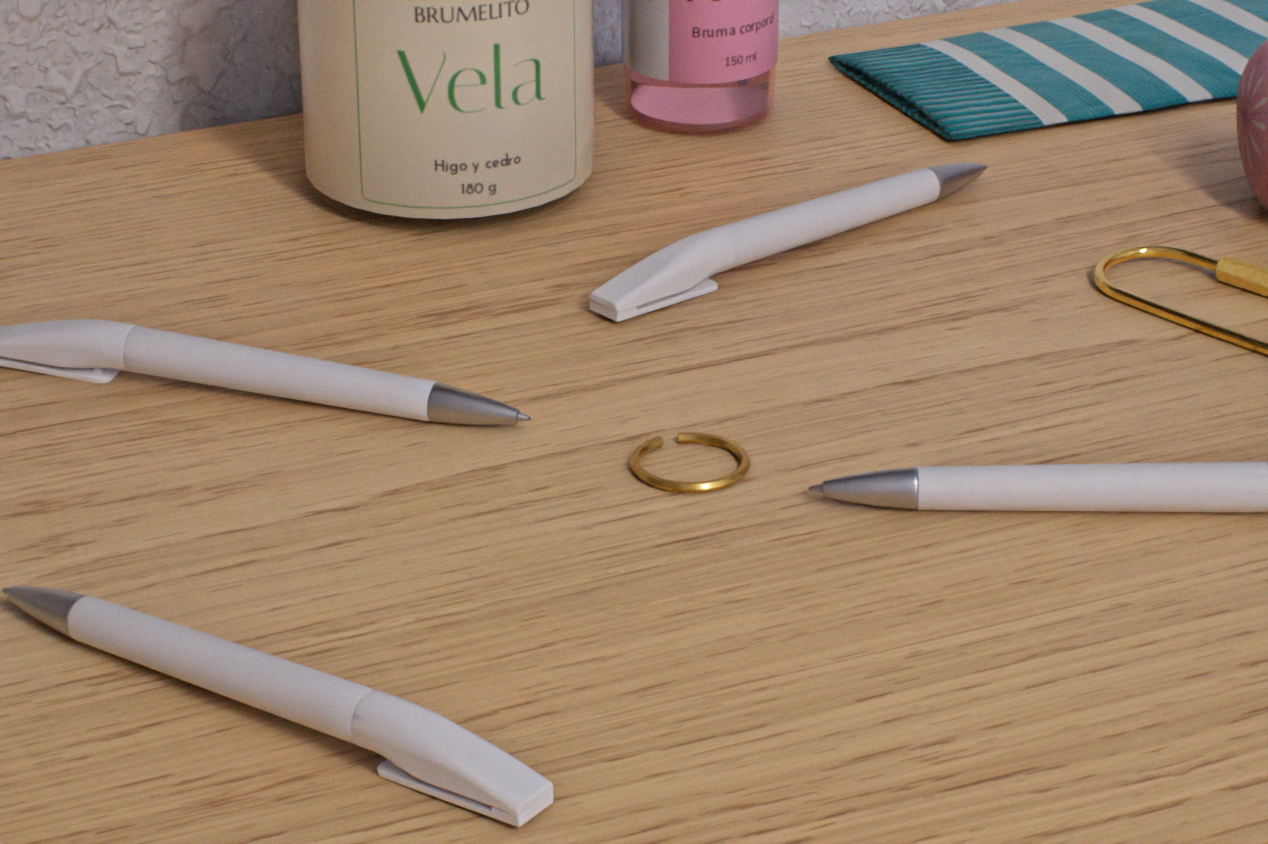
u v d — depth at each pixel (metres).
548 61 0.837
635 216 0.857
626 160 0.894
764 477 0.720
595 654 0.650
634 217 0.857
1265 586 0.675
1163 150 0.899
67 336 0.764
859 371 0.770
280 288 0.816
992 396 0.757
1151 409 0.751
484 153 0.837
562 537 0.695
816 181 0.879
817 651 0.651
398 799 0.603
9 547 0.692
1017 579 0.678
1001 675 0.642
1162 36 0.971
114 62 0.923
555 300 0.808
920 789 0.605
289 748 0.619
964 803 0.601
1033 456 0.729
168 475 0.722
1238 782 0.607
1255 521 0.701
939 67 0.945
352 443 0.737
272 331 0.792
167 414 0.750
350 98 0.837
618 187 0.876
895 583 0.676
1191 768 0.611
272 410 0.752
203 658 0.630
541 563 0.685
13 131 0.919
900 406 0.753
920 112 0.920
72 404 0.755
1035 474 0.701
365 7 0.823
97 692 0.638
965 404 0.754
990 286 0.815
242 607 0.668
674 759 0.615
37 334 0.767
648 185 0.877
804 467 0.725
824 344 0.784
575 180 0.861
